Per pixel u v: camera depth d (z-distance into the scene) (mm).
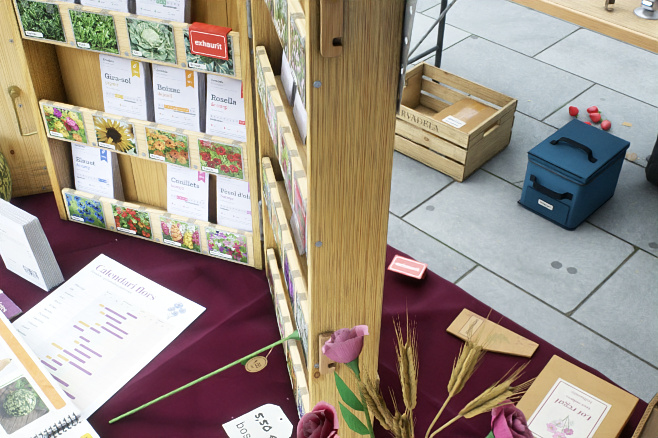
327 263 730
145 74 1122
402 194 2589
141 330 1122
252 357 1026
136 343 1103
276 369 1072
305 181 749
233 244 1207
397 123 2700
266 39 956
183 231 1227
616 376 2016
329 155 654
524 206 2532
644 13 1922
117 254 1246
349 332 714
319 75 604
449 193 2597
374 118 640
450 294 1185
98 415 1011
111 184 1266
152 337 1112
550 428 952
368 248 729
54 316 1141
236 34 981
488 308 1164
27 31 1088
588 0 1994
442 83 3148
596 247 2398
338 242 716
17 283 1194
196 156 1124
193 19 1061
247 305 1163
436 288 1195
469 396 1040
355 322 789
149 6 1034
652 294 2245
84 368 1067
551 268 2324
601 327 2145
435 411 1021
